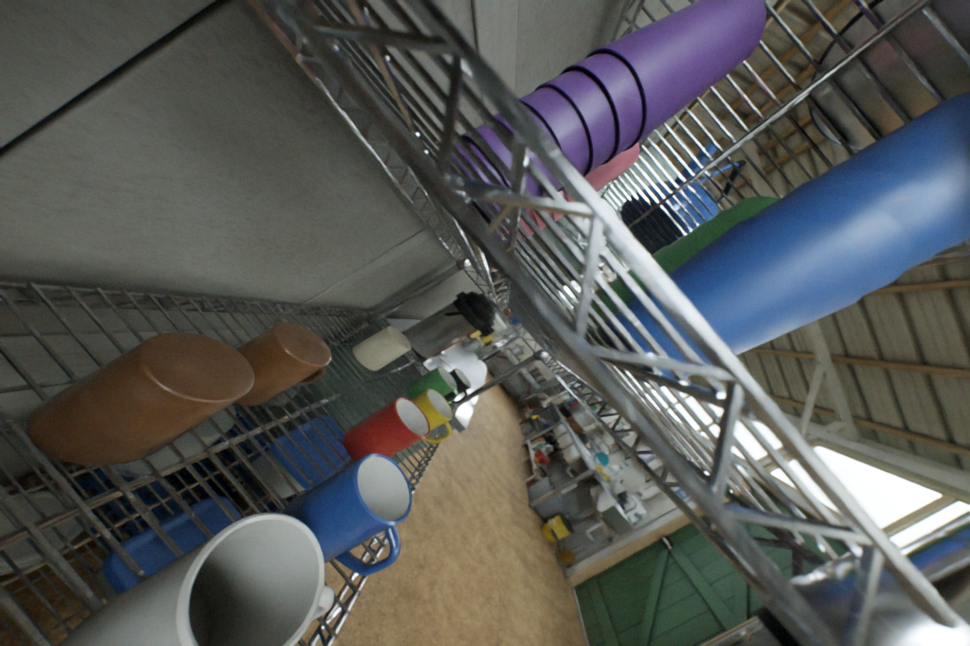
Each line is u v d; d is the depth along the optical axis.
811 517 2.303
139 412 0.203
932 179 0.140
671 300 0.079
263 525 0.199
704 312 0.151
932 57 0.226
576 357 0.081
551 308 0.080
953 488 1.975
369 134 0.313
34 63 0.167
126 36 0.176
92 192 0.239
